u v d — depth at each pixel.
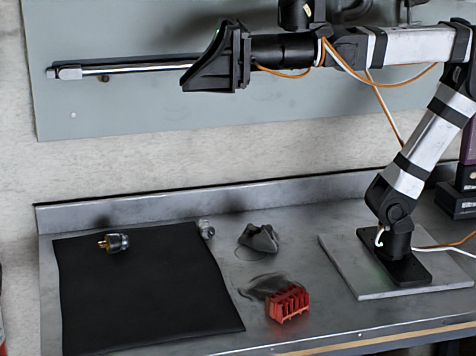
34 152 1.371
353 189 1.562
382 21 1.410
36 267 1.471
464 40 1.138
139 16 1.283
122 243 1.343
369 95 1.469
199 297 1.216
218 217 1.487
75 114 1.324
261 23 1.347
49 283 1.257
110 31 1.281
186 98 1.369
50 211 1.400
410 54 1.138
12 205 1.403
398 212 1.239
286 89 1.416
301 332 1.133
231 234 1.421
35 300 1.502
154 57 1.321
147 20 1.290
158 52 1.319
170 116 1.376
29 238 1.441
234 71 1.068
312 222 1.469
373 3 1.389
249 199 1.505
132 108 1.350
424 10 1.424
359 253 1.333
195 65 1.106
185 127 1.393
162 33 1.307
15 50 1.285
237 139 1.471
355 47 1.094
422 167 1.230
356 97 1.464
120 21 1.278
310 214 1.502
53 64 1.279
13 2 1.252
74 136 1.343
